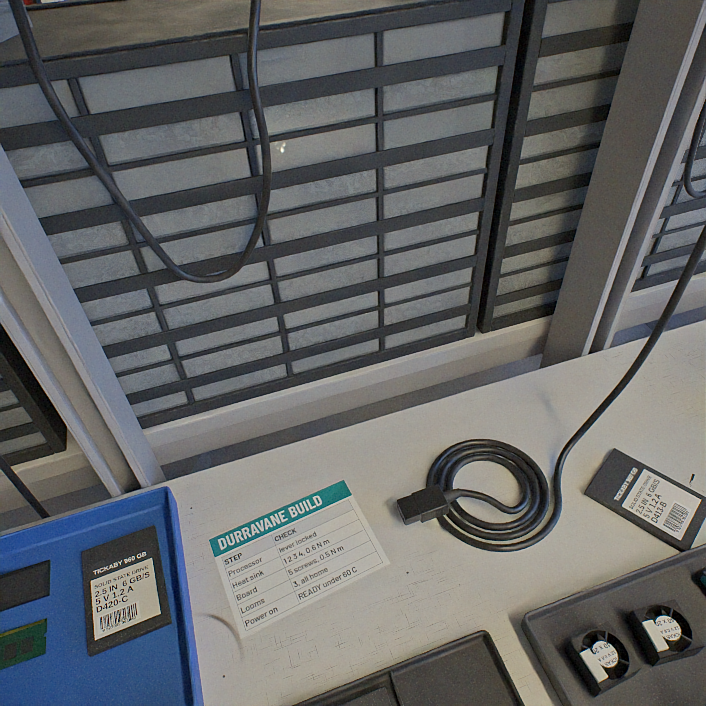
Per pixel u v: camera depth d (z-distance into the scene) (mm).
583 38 532
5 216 392
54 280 465
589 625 503
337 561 555
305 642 505
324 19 453
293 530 579
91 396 561
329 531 577
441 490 576
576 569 541
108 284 539
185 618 495
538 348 828
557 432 652
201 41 432
